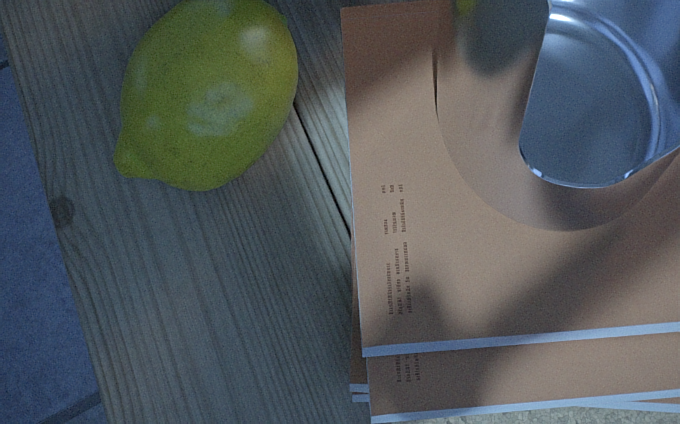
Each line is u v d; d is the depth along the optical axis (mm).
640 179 268
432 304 302
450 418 334
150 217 380
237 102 333
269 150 391
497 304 302
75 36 422
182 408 344
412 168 327
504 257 309
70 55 418
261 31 342
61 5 430
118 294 366
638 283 302
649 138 322
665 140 313
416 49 352
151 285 367
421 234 315
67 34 423
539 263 308
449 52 266
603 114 329
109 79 411
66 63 416
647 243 309
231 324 358
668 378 299
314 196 381
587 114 329
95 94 408
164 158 339
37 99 408
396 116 338
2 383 1126
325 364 349
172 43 332
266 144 357
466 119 277
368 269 309
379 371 304
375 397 301
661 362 302
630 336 306
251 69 335
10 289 1179
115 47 419
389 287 306
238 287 365
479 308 301
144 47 338
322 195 381
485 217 317
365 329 300
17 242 1208
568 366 303
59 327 1154
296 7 424
